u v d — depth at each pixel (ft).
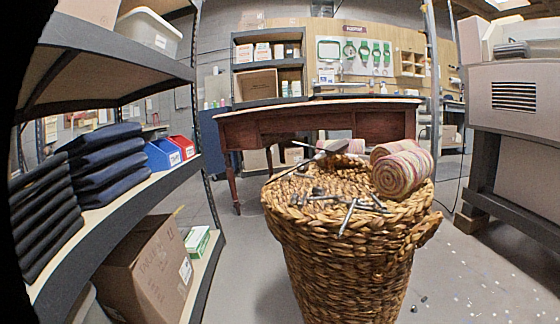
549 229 1.918
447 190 5.772
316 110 3.580
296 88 7.543
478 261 2.790
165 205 5.268
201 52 11.731
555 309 1.357
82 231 0.544
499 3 11.516
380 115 3.455
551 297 1.575
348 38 8.520
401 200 1.285
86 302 0.372
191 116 13.109
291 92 8.348
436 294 2.340
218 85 11.925
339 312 1.481
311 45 8.266
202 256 2.672
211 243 3.054
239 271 2.890
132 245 1.246
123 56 0.827
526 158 2.460
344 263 1.286
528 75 1.854
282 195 1.491
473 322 1.766
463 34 2.762
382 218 1.099
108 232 0.776
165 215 1.933
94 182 0.814
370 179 1.552
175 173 2.039
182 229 2.979
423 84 10.407
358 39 8.655
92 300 0.445
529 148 2.375
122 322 1.041
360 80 9.433
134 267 1.094
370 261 1.300
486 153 3.175
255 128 3.893
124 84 1.650
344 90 9.382
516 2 9.595
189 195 6.120
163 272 1.515
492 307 1.881
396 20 15.181
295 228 1.188
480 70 2.695
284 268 3.034
